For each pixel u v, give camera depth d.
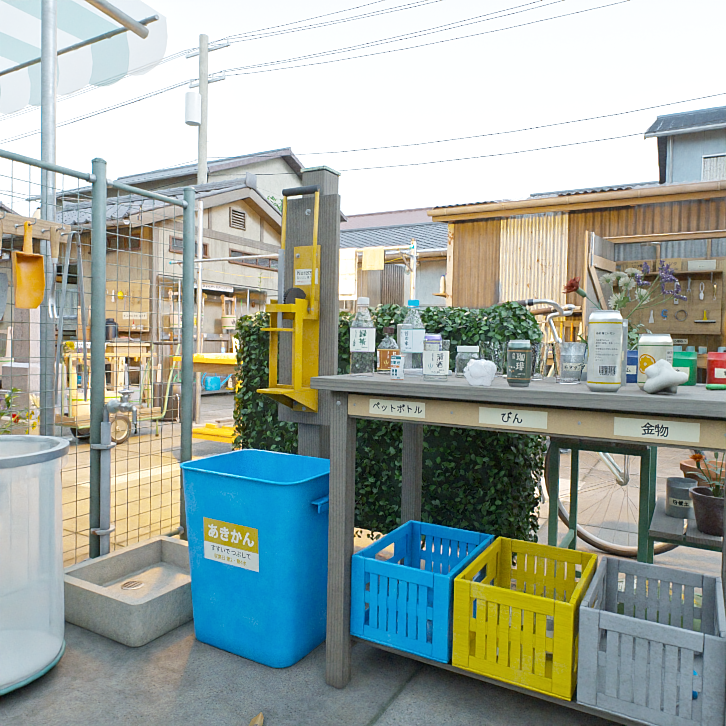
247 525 1.599
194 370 4.011
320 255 1.886
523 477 2.061
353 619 1.518
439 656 1.402
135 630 1.680
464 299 6.514
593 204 5.564
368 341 1.532
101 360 2.072
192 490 1.693
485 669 1.350
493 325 1.910
